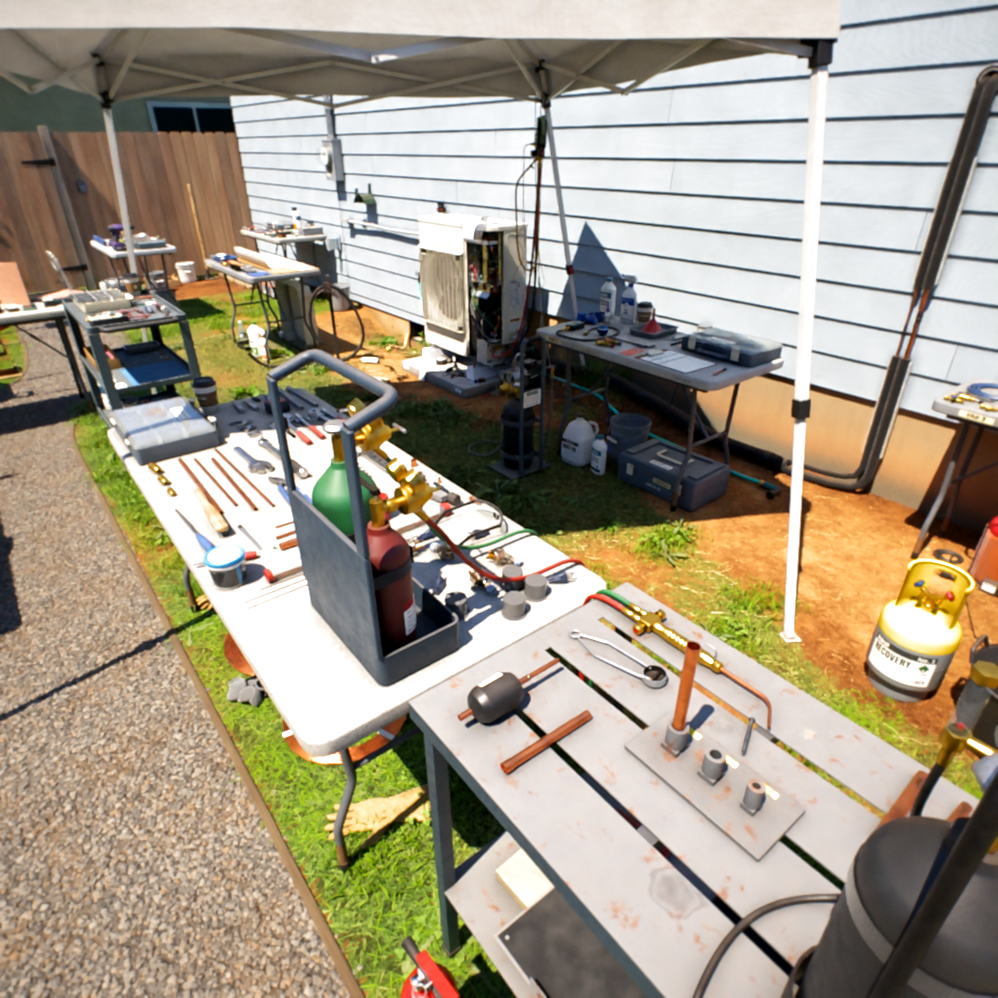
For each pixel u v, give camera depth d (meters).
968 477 3.046
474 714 1.049
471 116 4.961
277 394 1.186
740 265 3.596
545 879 1.346
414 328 6.760
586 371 4.586
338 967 1.467
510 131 4.689
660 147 3.765
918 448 3.181
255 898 1.612
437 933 1.528
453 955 1.486
